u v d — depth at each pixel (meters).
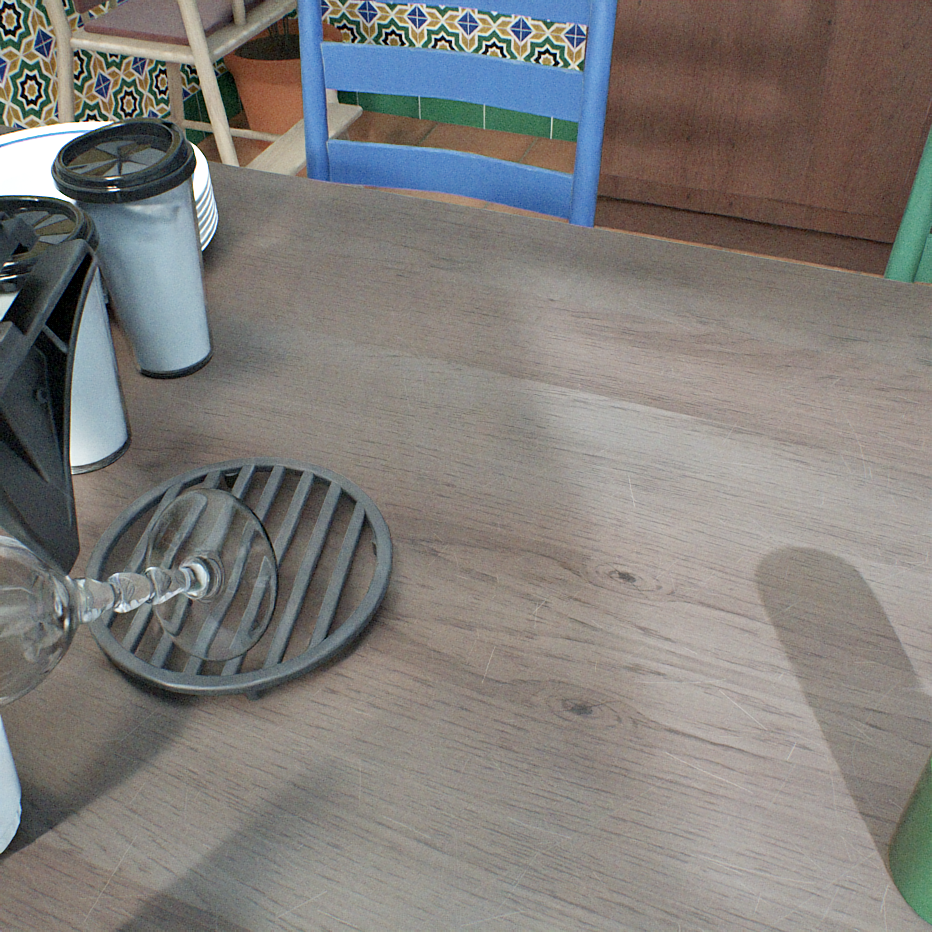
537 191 1.219
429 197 2.512
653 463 0.658
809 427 0.683
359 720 0.515
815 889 0.446
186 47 1.834
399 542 0.609
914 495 0.632
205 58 1.771
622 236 0.881
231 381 0.733
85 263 0.369
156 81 2.535
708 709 0.517
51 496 0.365
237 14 1.897
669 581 0.582
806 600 0.570
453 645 0.550
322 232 0.895
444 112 2.824
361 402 0.712
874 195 2.073
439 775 0.491
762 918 0.437
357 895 0.447
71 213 0.588
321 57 1.211
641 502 0.631
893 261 1.089
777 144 2.080
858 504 0.627
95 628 0.540
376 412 0.703
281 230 0.899
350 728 0.512
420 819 0.474
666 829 0.468
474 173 1.245
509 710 0.518
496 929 0.435
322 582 0.586
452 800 0.481
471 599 0.574
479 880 0.451
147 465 0.665
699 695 0.523
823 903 0.441
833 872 0.451
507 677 0.533
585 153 1.152
